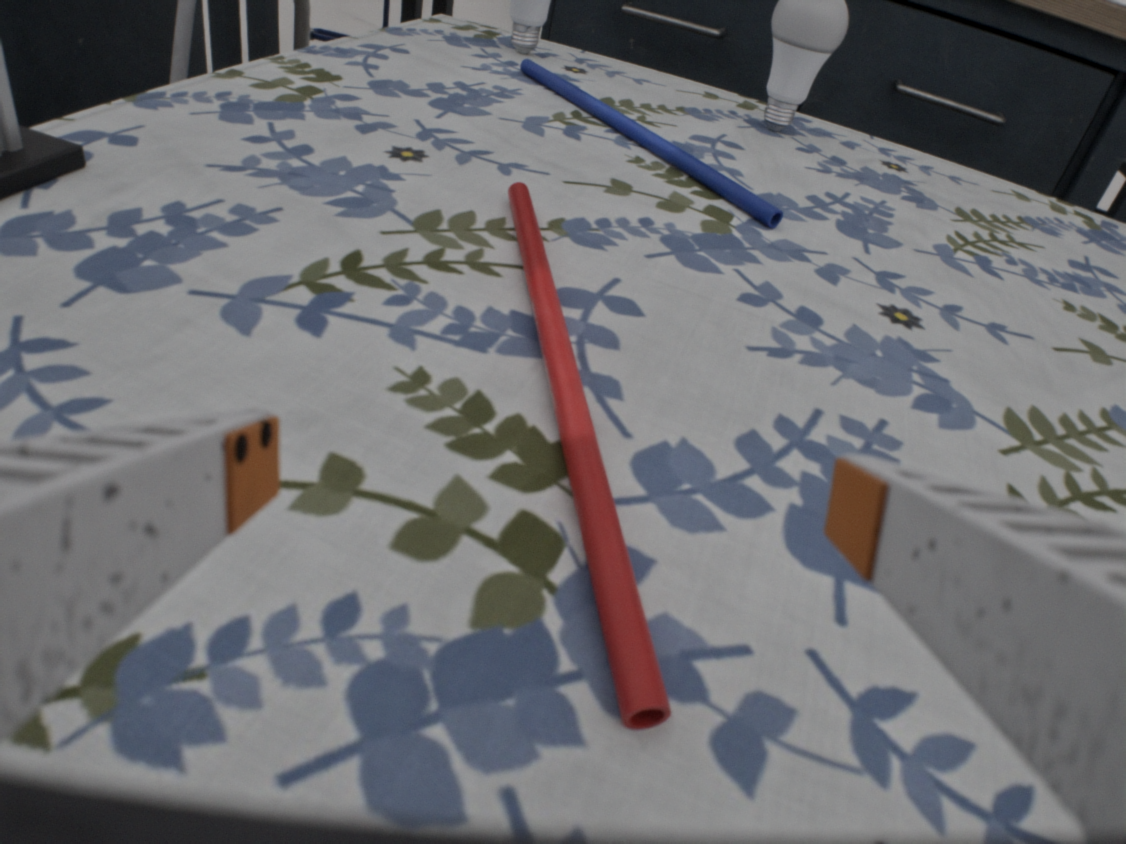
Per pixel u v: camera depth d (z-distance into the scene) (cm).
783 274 38.9
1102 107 75.6
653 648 18.2
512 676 18.0
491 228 36.8
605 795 16.0
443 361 27.5
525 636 18.9
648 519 23.0
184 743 15.1
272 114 44.2
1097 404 34.6
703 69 87.9
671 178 47.2
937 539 7.6
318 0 197.7
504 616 19.3
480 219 37.4
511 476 23.4
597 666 18.6
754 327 33.8
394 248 33.5
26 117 138.4
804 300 36.9
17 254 28.0
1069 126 77.0
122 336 25.2
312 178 37.9
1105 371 37.7
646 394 28.2
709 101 64.9
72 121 39.0
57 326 25.0
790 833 16.0
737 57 85.7
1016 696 6.0
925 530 7.8
